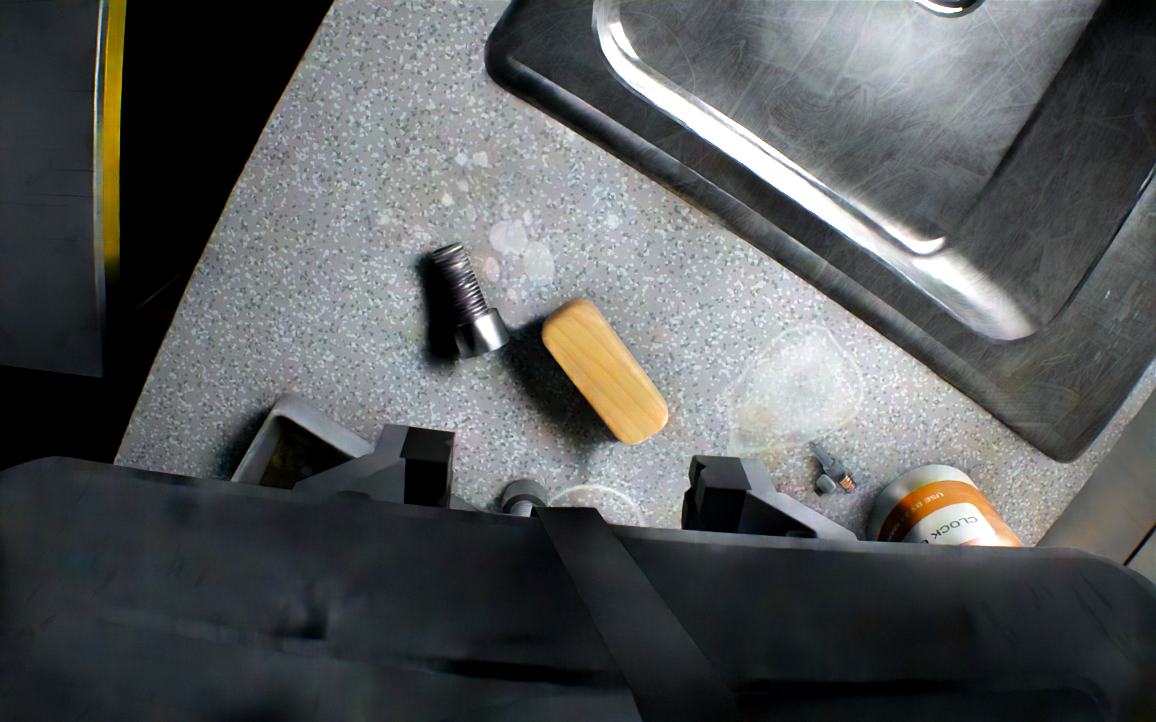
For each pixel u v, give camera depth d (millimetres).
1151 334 576
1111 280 561
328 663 106
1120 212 551
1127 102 585
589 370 543
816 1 658
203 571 115
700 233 550
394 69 511
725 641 116
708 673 89
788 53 673
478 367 578
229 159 1414
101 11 598
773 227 546
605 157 533
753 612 122
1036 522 631
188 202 1232
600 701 83
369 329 567
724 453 603
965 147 699
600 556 123
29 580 105
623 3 658
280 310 562
